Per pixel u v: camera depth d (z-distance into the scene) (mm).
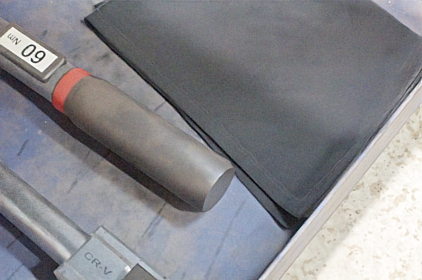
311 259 572
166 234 441
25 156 469
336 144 461
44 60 466
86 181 460
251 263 431
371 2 512
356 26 508
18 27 479
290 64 494
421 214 588
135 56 501
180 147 432
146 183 458
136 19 515
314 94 482
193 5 520
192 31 509
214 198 439
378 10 509
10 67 477
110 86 460
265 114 475
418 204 592
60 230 414
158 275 395
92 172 463
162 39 506
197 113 477
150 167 436
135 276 369
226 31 508
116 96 452
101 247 406
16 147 473
